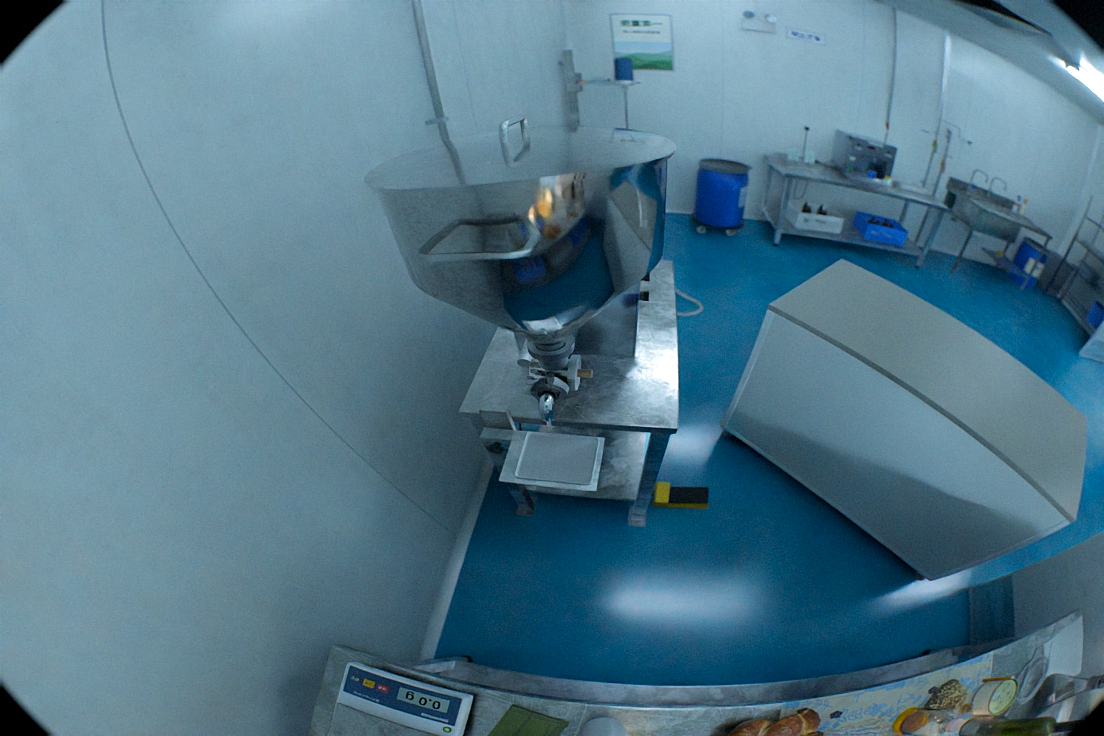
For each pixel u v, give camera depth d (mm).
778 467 1538
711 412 1783
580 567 1324
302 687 513
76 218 203
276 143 470
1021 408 690
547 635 1134
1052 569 510
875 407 946
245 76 337
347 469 805
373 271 839
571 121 2492
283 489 612
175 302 386
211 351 460
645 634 1108
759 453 1600
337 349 758
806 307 1056
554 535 1427
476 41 975
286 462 625
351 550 797
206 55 245
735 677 930
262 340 560
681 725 413
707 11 1711
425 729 392
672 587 1231
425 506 1171
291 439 640
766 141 2634
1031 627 452
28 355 178
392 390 976
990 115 1488
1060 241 2062
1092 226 1459
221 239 438
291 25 341
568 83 2216
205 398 454
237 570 471
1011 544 615
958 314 2171
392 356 963
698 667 985
